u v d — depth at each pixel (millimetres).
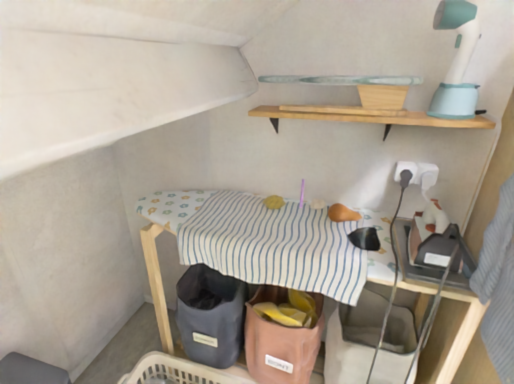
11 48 356
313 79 897
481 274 671
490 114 813
